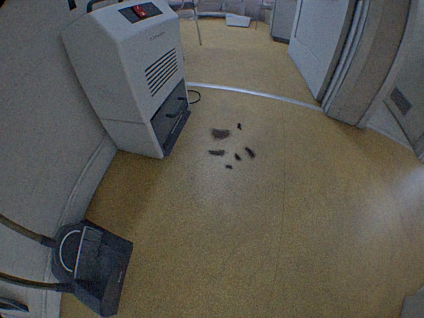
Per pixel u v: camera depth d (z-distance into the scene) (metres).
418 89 0.459
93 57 0.243
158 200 0.472
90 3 0.175
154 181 0.508
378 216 0.408
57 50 0.201
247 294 0.323
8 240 0.104
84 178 0.421
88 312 0.231
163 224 0.431
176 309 0.295
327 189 0.490
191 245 0.401
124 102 0.352
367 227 0.392
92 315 0.229
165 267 0.362
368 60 0.403
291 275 0.344
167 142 0.552
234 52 1.175
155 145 0.486
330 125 0.682
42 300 0.137
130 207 0.454
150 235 0.410
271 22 1.411
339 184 0.499
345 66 0.505
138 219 0.434
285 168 0.540
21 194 0.181
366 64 0.423
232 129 0.640
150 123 0.427
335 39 0.492
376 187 0.481
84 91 0.338
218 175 0.524
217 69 0.958
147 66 0.336
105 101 0.359
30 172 0.214
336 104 0.648
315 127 0.666
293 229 0.421
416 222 0.336
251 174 0.527
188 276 0.352
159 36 0.331
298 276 0.340
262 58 1.119
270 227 0.428
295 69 1.042
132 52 0.266
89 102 0.392
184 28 1.938
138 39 0.265
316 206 0.457
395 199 0.436
